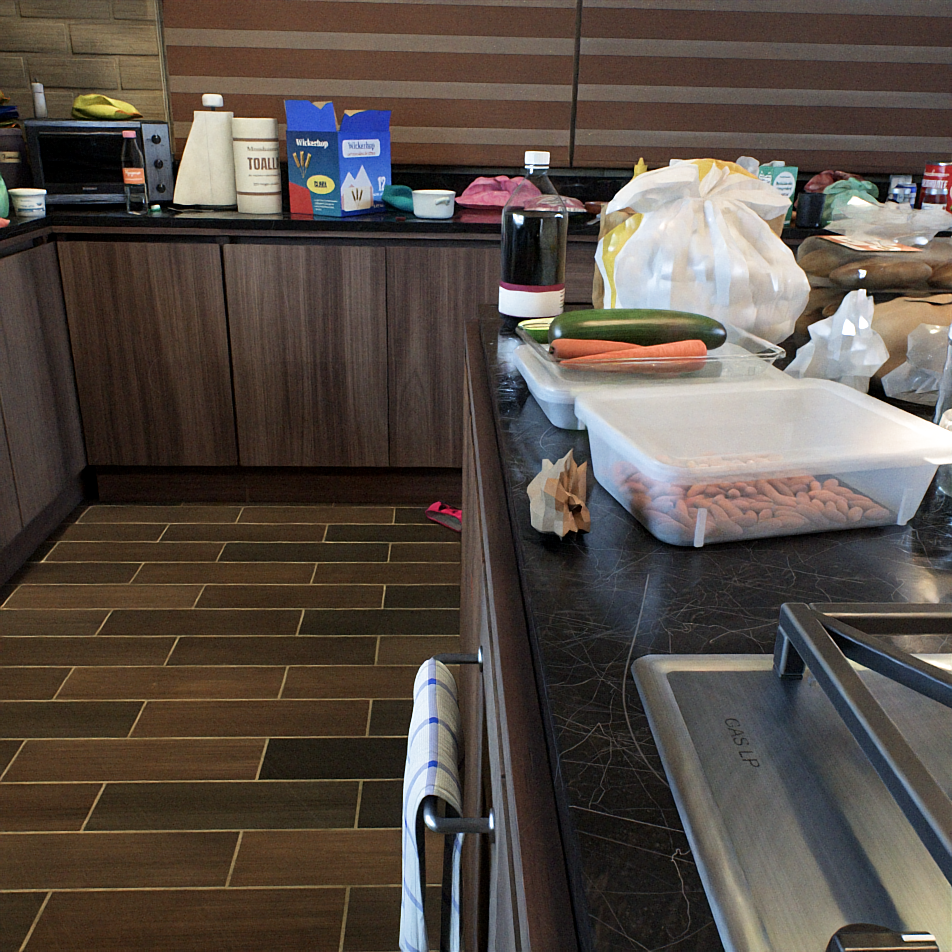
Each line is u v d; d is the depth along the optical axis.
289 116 2.744
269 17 2.999
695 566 0.674
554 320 1.020
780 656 0.529
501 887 0.572
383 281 2.763
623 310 1.026
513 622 0.647
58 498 2.870
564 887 0.427
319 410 2.904
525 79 3.096
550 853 0.446
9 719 1.968
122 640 2.267
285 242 2.761
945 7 3.064
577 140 3.174
